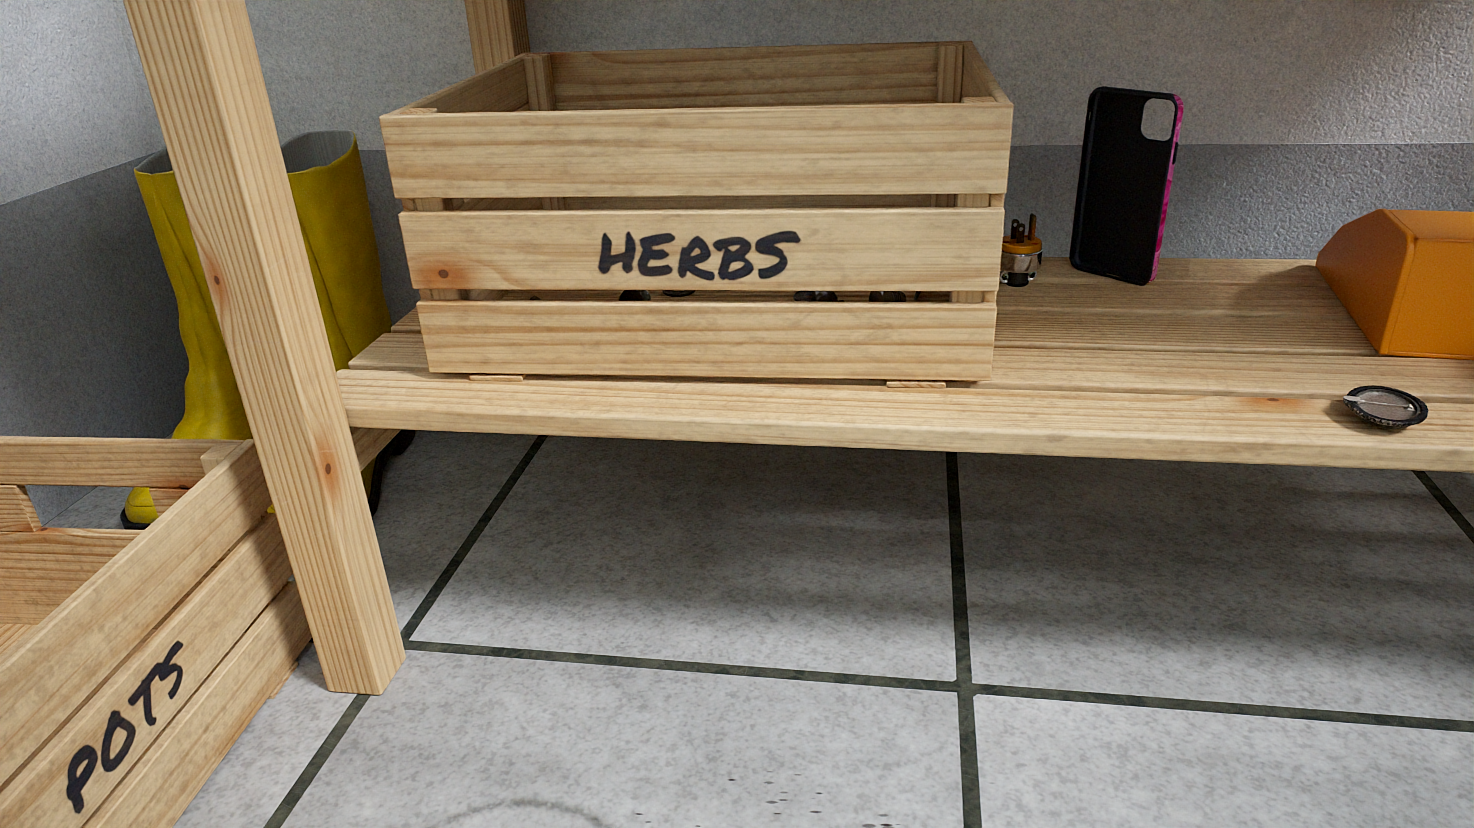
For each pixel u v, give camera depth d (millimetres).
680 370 707
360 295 1008
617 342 703
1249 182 971
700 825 645
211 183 587
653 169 643
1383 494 955
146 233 1127
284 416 656
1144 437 620
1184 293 829
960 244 641
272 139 608
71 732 567
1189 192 984
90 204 1048
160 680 639
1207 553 883
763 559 902
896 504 974
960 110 603
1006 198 1015
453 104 744
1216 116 951
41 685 545
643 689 759
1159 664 760
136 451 747
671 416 668
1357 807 636
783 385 704
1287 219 981
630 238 666
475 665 791
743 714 731
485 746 713
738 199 942
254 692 740
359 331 1018
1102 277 871
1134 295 830
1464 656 754
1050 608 824
